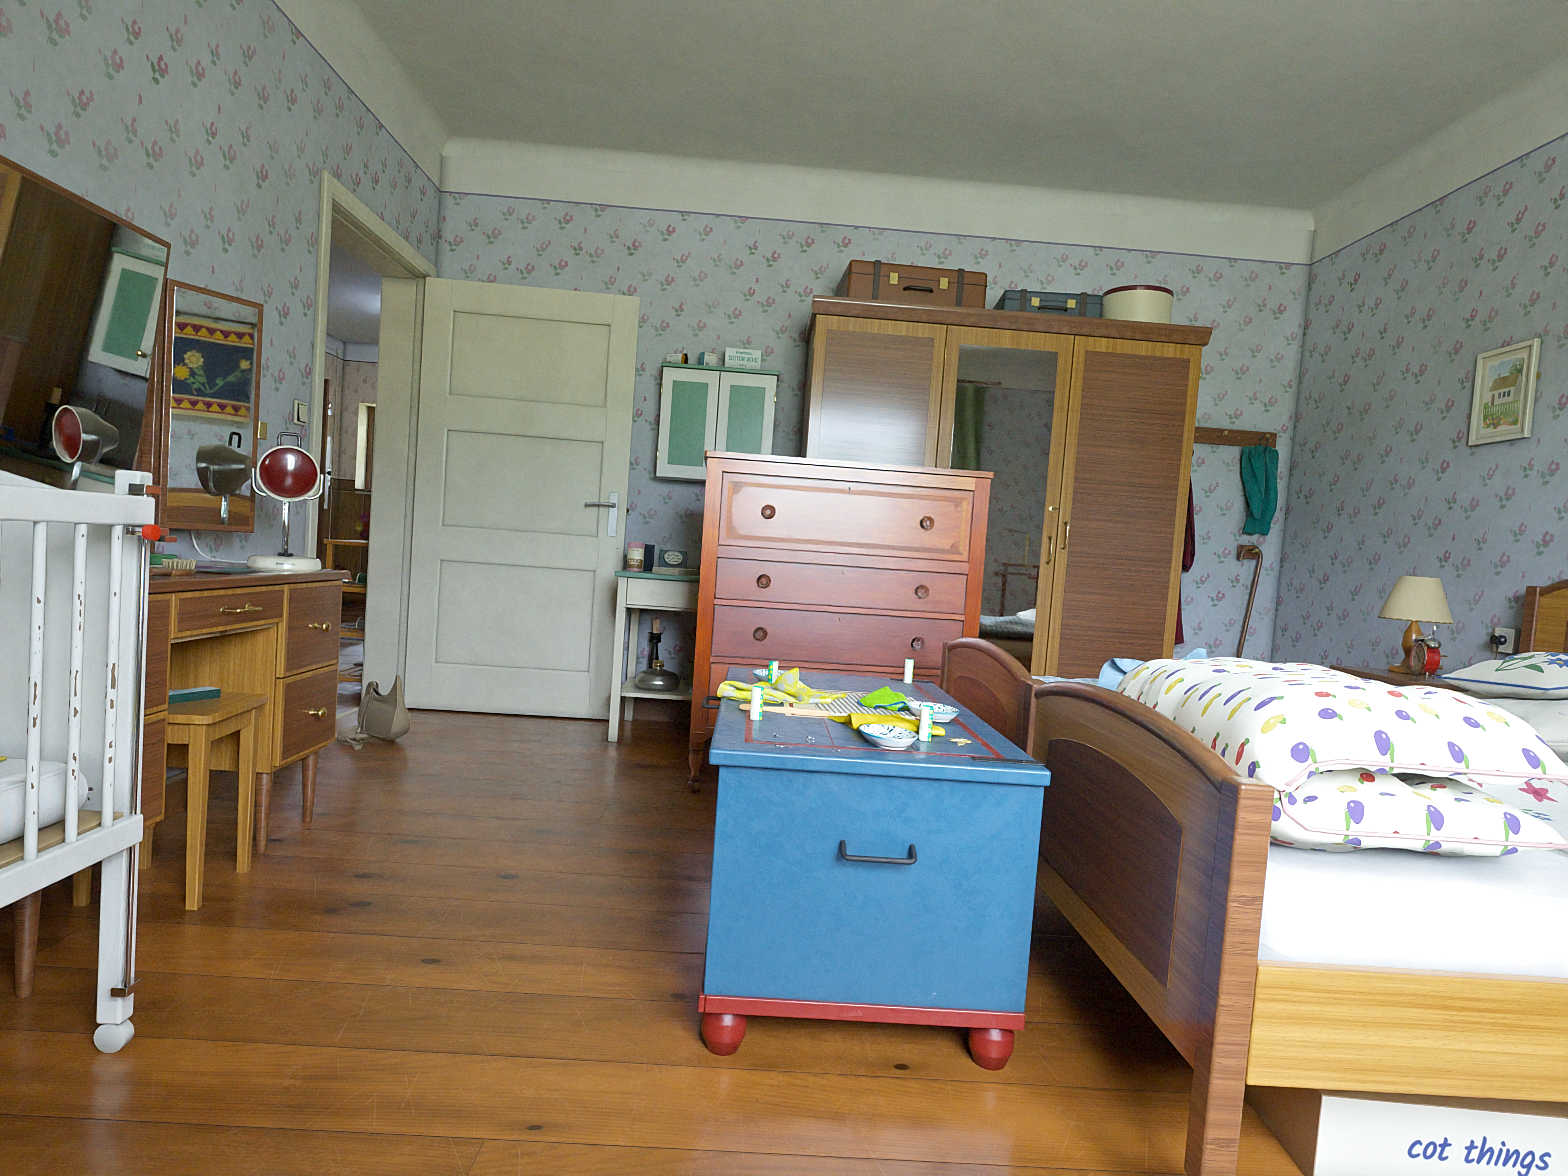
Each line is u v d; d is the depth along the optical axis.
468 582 4.457
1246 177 4.234
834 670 3.346
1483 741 1.338
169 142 2.482
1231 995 1.198
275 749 2.399
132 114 2.334
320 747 2.678
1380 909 1.249
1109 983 2.027
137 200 2.375
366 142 3.653
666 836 2.818
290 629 2.410
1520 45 3.084
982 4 3.074
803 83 3.677
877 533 3.329
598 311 4.411
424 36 3.531
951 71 3.507
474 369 4.402
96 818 1.435
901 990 1.606
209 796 2.854
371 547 4.442
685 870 2.537
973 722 2.004
